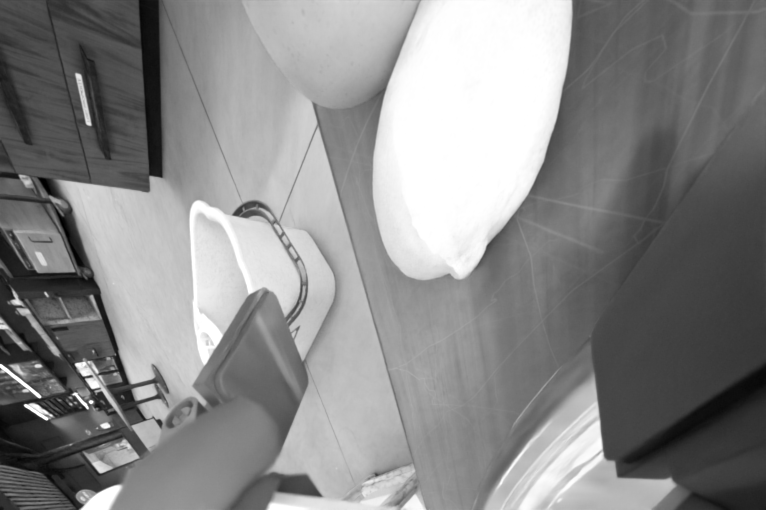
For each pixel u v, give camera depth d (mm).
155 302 1926
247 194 842
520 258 91
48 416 5716
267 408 63
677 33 57
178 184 1050
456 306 113
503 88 55
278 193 763
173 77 803
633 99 64
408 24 66
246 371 54
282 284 650
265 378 61
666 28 57
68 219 2341
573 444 74
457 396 133
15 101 697
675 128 62
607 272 80
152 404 4760
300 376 76
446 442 152
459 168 65
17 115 720
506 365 111
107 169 942
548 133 62
